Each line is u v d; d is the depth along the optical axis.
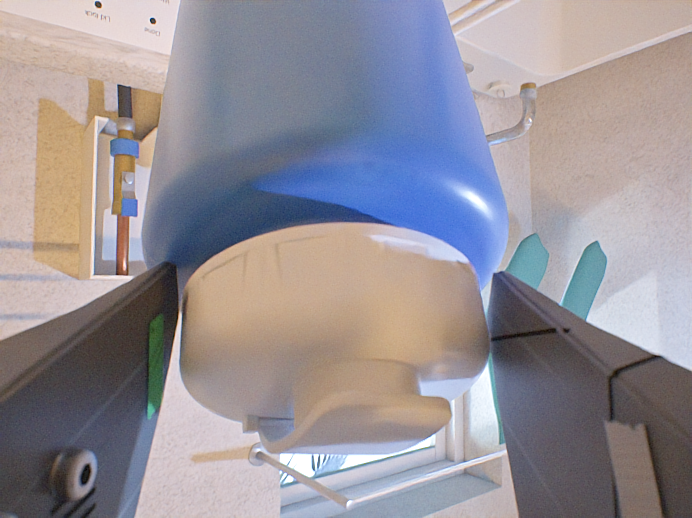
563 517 0.072
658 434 0.053
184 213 0.091
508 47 1.030
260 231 0.093
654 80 1.068
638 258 1.087
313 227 0.085
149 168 0.727
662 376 0.061
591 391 0.065
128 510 0.083
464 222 0.097
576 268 0.973
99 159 0.687
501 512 1.175
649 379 0.060
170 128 0.102
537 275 0.875
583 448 0.067
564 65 1.082
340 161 0.084
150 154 0.729
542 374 0.079
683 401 0.055
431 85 0.099
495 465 1.199
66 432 0.064
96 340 0.071
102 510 0.074
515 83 1.138
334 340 0.079
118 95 0.660
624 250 1.112
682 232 1.018
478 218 0.098
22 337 0.066
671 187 1.037
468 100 0.110
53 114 0.659
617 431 0.059
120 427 0.079
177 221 0.093
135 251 0.710
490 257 0.110
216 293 0.087
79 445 0.067
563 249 1.230
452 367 0.093
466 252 0.106
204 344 0.085
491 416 1.213
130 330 0.081
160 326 0.093
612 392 0.061
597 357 0.066
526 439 0.085
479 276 0.116
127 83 0.586
